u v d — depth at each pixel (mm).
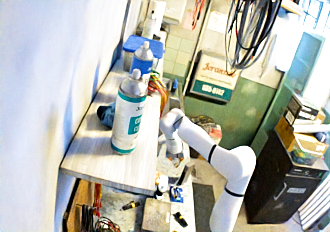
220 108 2944
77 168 474
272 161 2177
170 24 2422
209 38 2491
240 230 2201
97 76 710
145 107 754
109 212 1157
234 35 2458
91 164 496
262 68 2645
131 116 496
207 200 2479
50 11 266
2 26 167
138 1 1288
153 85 829
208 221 2234
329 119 2728
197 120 2980
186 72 2707
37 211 346
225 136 3169
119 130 517
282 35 2412
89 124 608
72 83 463
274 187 2015
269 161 2235
